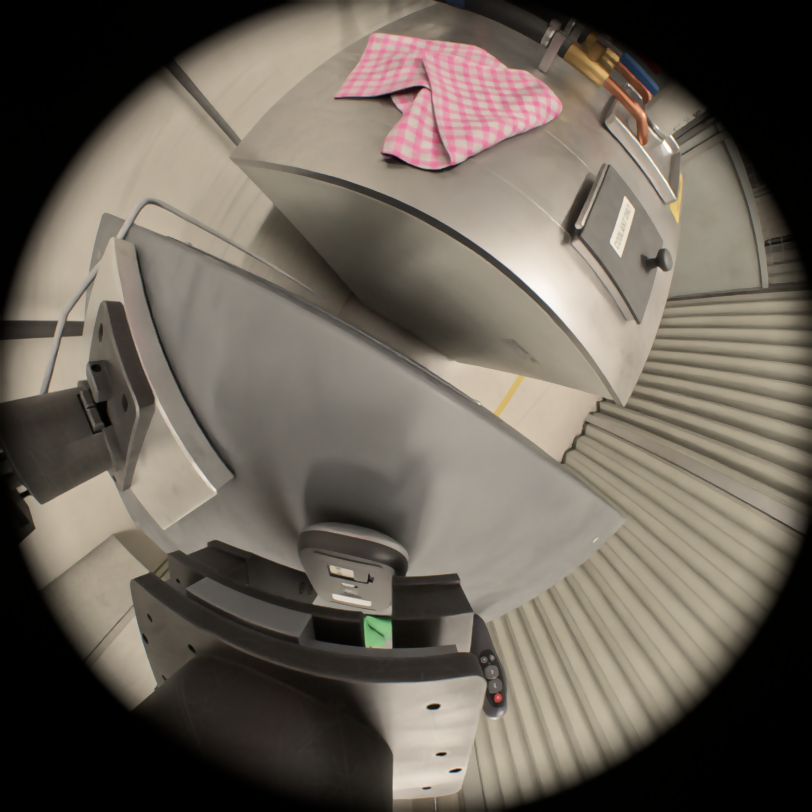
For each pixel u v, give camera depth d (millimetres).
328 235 227
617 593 391
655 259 84
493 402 1103
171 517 73
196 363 62
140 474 61
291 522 89
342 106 63
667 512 409
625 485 693
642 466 647
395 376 68
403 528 90
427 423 73
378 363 66
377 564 59
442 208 109
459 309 281
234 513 89
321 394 69
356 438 74
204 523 96
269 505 86
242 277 55
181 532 106
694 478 330
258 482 81
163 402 52
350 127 75
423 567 104
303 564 65
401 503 85
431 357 1021
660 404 636
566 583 671
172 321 54
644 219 79
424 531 91
